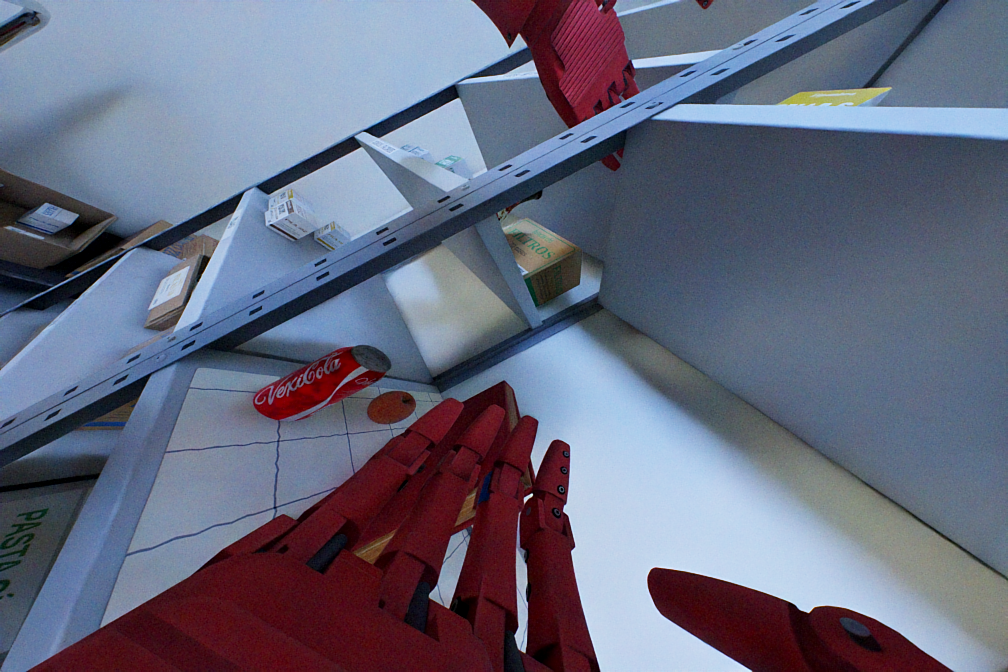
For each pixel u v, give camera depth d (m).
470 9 0.805
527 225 0.519
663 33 0.445
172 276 0.546
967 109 0.111
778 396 0.314
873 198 0.136
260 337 0.272
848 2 0.204
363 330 0.480
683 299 0.323
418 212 0.214
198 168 0.837
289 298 0.192
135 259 0.543
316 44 0.733
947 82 0.286
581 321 0.574
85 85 0.632
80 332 0.387
